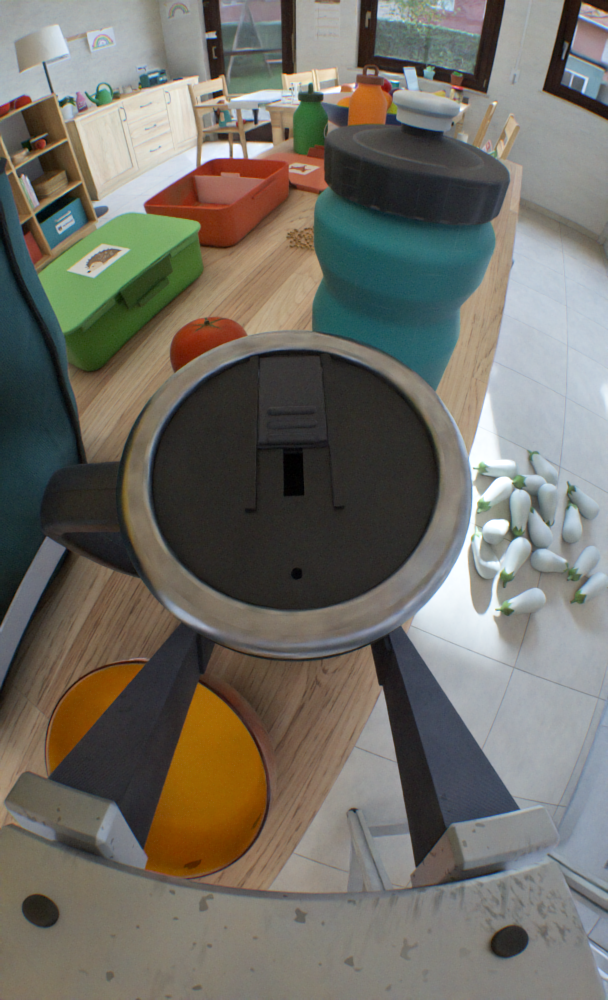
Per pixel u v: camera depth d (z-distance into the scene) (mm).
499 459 1326
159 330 342
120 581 242
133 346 334
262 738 146
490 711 963
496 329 345
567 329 1669
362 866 553
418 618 1097
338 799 869
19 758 182
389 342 150
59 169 1694
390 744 939
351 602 67
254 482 78
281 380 89
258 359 92
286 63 2037
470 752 79
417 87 1692
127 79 1988
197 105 1516
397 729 107
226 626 65
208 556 73
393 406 88
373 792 876
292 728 204
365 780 893
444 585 1138
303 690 215
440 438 81
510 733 927
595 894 247
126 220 343
